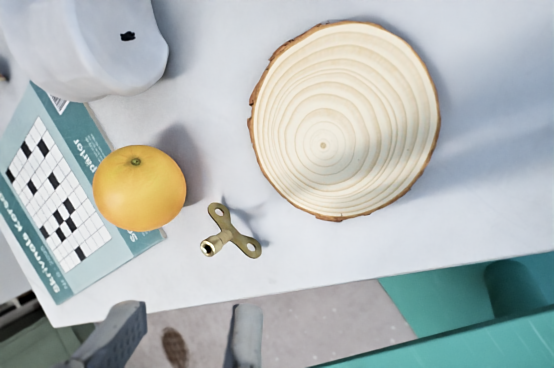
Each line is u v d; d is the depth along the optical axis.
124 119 0.268
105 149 0.285
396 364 0.417
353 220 0.198
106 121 0.279
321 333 1.180
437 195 0.171
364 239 0.198
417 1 0.150
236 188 0.233
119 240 0.317
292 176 0.197
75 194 0.330
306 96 0.178
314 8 0.172
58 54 0.179
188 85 0.227
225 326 1.426
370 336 1.083
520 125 0.146
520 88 0.142
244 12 0.191
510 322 0.336
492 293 0.739
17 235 0.426
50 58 0.184
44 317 1.759
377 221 0.191
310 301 1.160
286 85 0.182
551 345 0.324
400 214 0.183
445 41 0.150
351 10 0.164
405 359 0.408
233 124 0.218
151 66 0.210
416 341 0.400
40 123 0.322
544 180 0.147
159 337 1.710
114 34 0.188
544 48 0.134
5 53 0.322
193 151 0.242
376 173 0.173
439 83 0.156
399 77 0.154
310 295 1.152
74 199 0.334
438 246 0.178
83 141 0.297
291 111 0.185
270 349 1.333
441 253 0.179
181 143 0.246
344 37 0.160
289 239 0.225
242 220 0.240
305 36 0.169
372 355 0.431
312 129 0.182
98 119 0.284
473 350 0.364
